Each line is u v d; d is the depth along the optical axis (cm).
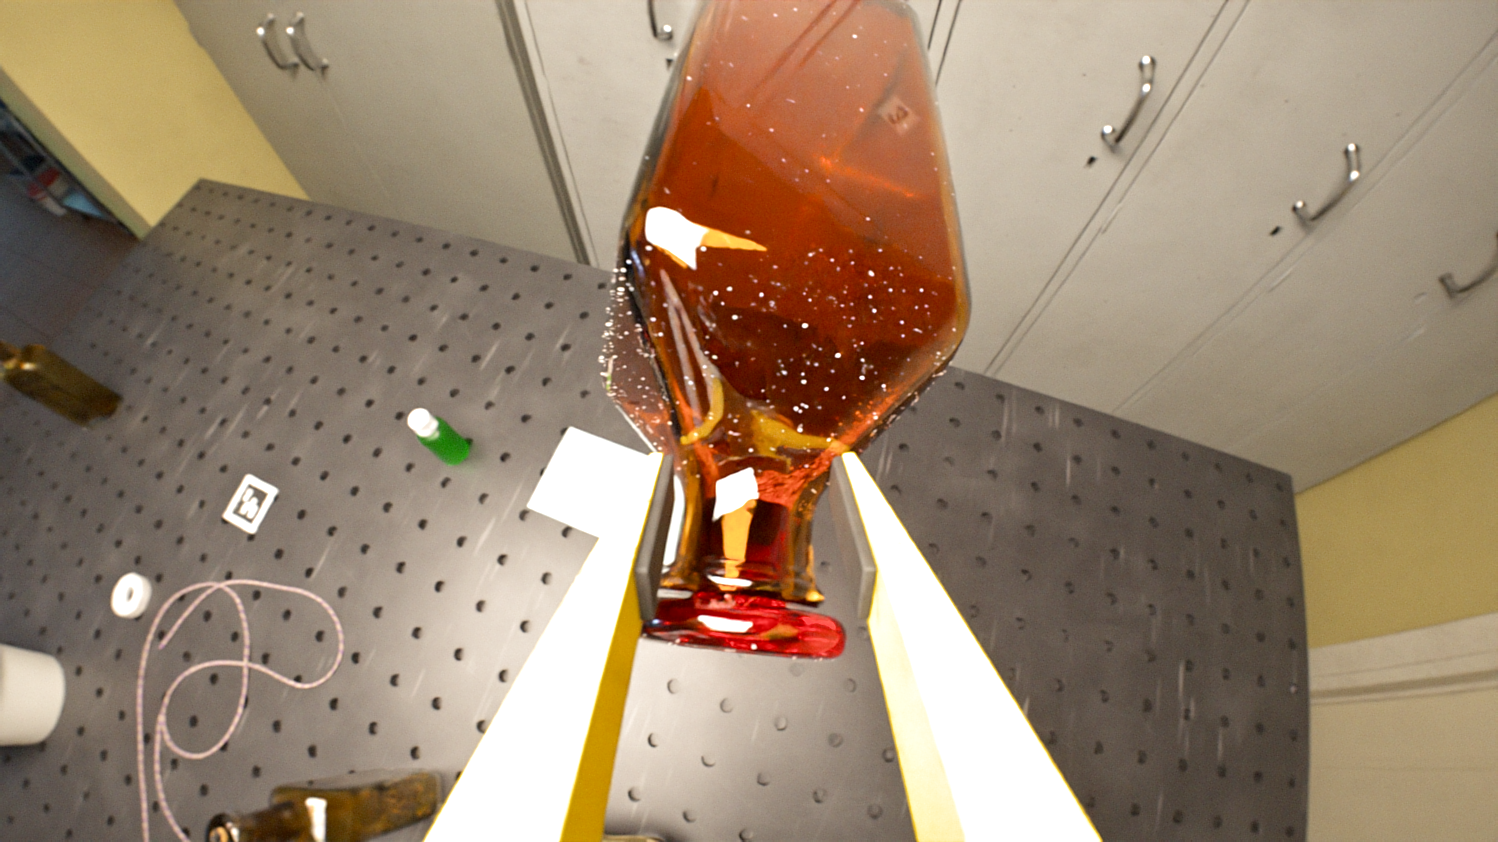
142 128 84.2
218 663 44.6
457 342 64.7
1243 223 62.1
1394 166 46.4
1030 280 85.4
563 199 106.9
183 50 86.5
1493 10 29.2
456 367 62.9
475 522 53.9
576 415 60.1
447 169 105.2
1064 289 84.3
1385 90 40.9
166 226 76.9
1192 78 50.6
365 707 44.4
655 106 79.4
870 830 41.1
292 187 126.4
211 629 46.4
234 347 64.1
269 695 44.0
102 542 49.7
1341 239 56.9
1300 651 46.8
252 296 68.5
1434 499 72.8
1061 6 50.4
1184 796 40.8
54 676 40.5
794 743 44.8
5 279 188.0
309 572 51.0
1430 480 74.6
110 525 50.9
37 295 181.7
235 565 50.0
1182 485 56.8
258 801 39.0
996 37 56.0
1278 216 58.9
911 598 6.6
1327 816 79.5
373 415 59.6
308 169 118.4
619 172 93.5
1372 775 73.7
